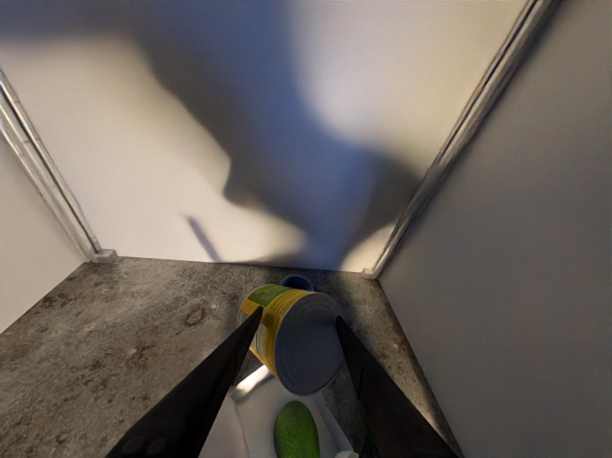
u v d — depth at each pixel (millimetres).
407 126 400
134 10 270
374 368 99
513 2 304
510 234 316
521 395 282
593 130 244
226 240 531
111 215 451
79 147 362
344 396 380
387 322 537
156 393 328
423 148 432
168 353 376
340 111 371
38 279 395
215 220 489
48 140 350
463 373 363
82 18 269
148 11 271
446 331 405
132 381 333
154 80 316
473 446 334
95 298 427
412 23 307
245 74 323
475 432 333
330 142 403
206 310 457
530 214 295
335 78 339
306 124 378
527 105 314
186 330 414
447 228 430
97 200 426
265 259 591
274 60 316
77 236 442
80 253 471
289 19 290
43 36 275
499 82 349
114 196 425
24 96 311
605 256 225
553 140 279
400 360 460
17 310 366
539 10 291
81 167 383
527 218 298
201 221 486
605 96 238
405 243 556
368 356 110
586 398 227
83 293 430
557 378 250
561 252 259
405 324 520
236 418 300
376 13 296
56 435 273
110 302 427
